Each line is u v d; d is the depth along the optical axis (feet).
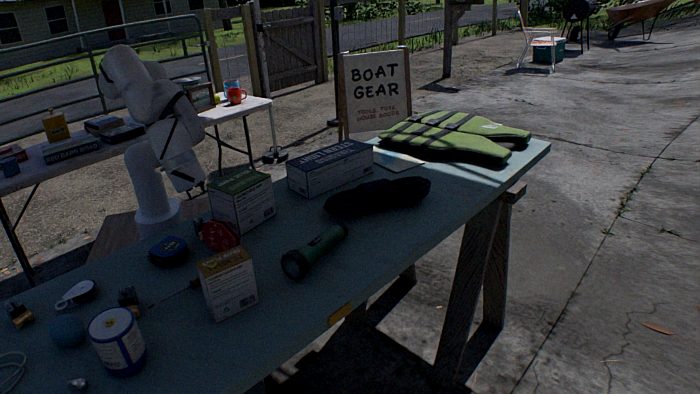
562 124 11.994
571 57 22.234
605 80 16.658
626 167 8.922
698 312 5.159
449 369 4.410
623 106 13.099
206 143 13.757
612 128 11.305
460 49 27.046
